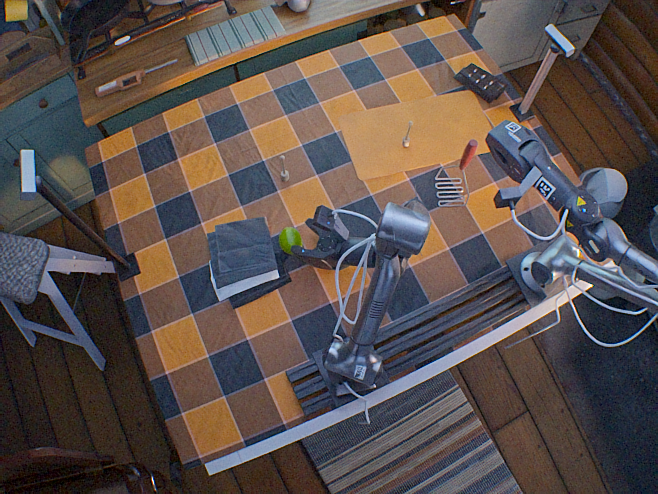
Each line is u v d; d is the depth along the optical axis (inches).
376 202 49.89
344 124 53.23
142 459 71.03
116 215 49.75
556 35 41.57
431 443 71.69
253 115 53.94
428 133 52.76
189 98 60.67
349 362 37.30
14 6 49.67
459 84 55.43
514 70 98.08
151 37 57.45
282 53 61.07
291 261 47.73
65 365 76.40
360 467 70.58
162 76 54.86
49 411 73.35
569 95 95.92
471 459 70.51
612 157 90.35
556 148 52.28
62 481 43.24
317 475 70.47
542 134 52.95
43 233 85.45
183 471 64.10
